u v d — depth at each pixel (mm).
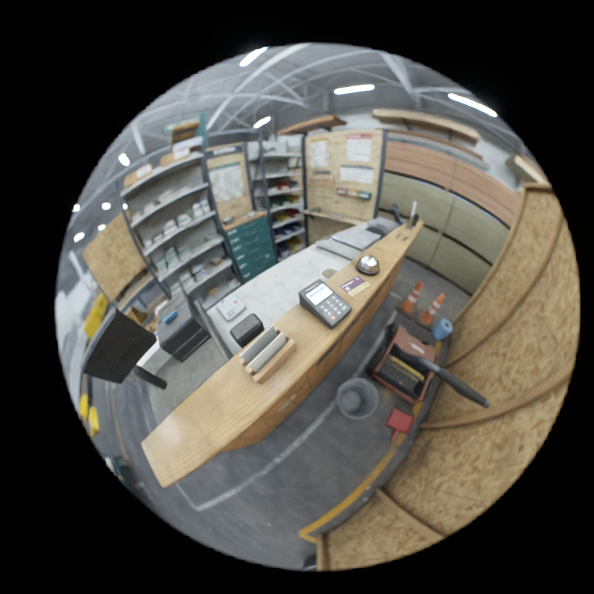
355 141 930
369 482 580
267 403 232
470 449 237
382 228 914
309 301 347
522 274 338
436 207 1586
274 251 2117
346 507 417
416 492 262
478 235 1280
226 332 514
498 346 490
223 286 1884
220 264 1625
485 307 834
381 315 1694
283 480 616
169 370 286
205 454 138
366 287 436
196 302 474
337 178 1412
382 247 623
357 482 596
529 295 257
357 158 1086
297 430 934
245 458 713
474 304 1083
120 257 591
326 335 331
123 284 739
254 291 663
